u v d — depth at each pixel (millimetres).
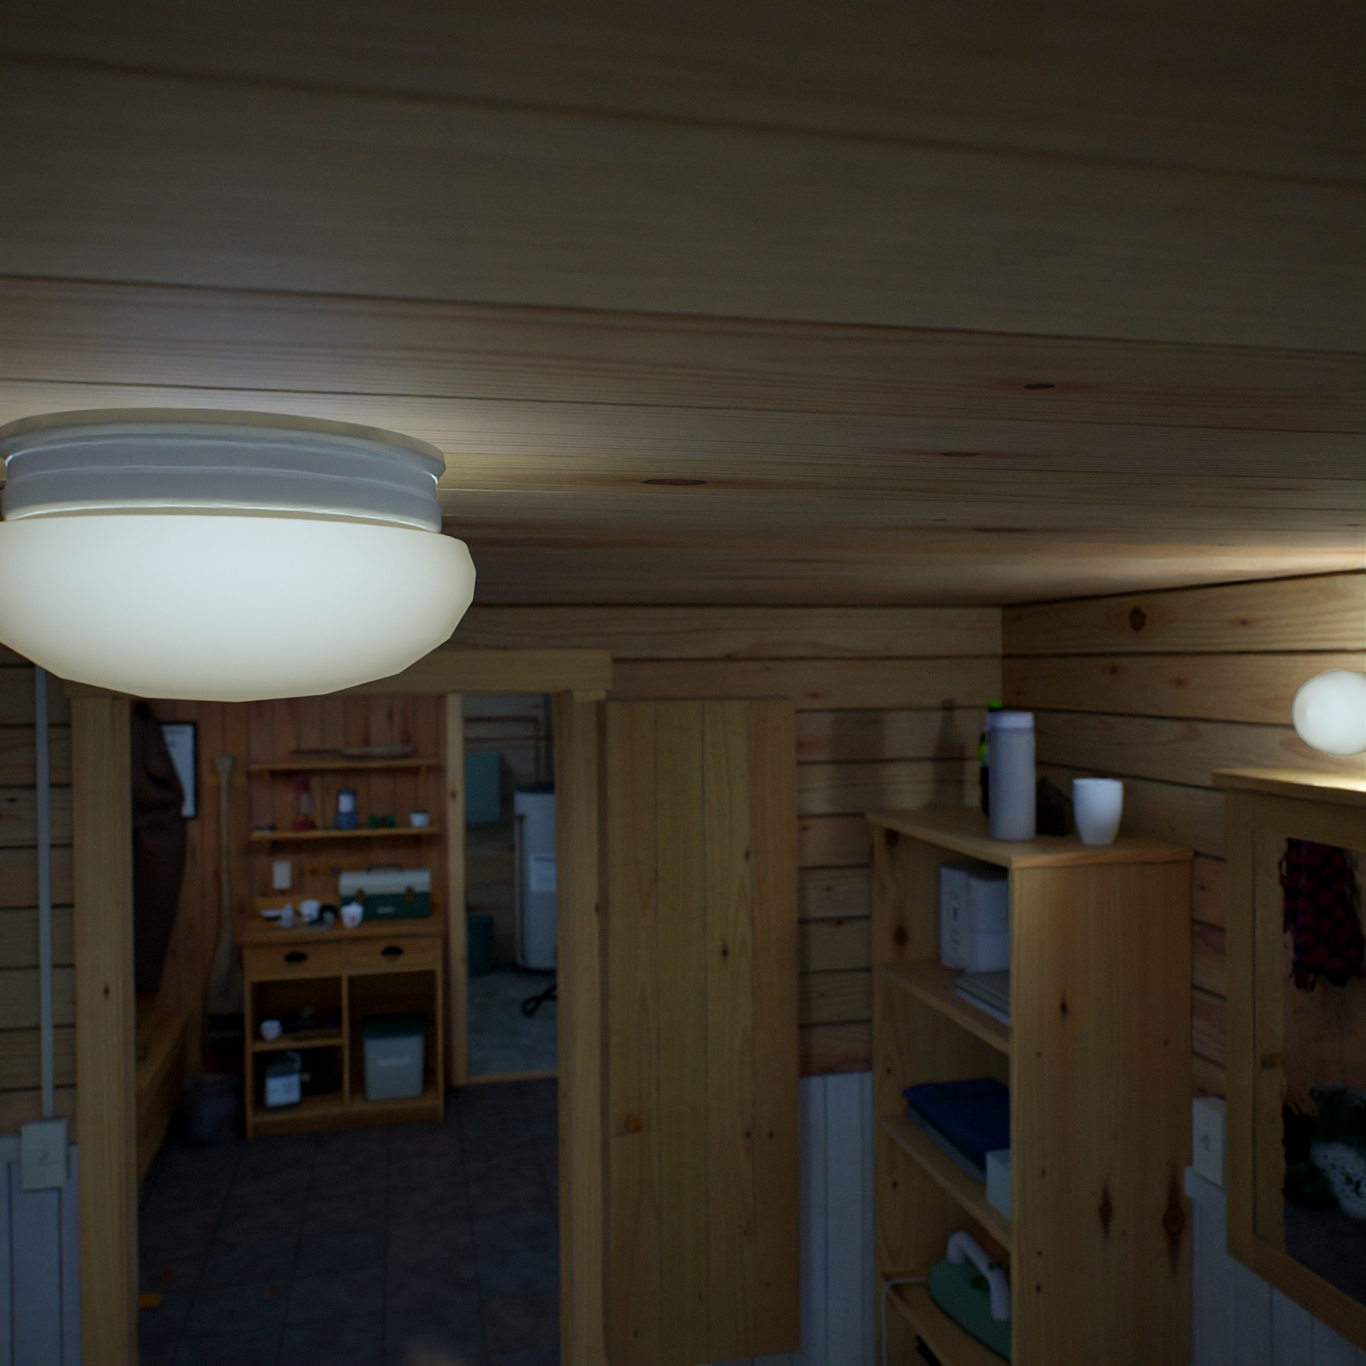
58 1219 2169
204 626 535
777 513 945
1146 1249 1943
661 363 468
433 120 258
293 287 370
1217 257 350
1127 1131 1933
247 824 5632
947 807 2511
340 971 5268
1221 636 1879
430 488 643
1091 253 346
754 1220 2332
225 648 548
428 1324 3729
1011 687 2533
